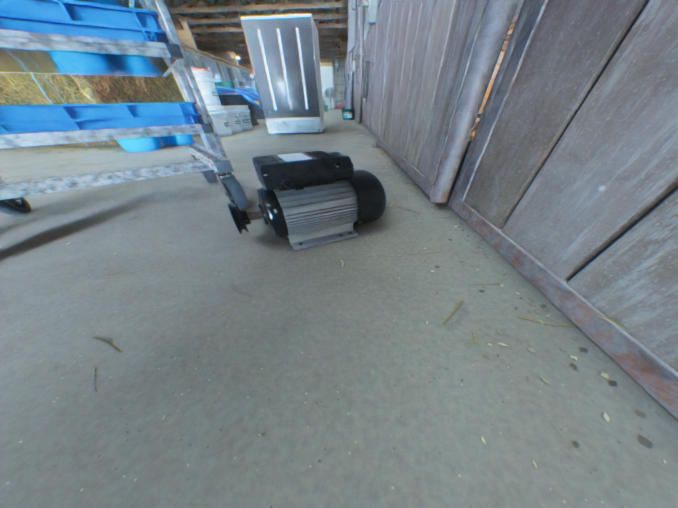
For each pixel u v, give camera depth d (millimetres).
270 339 321
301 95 2362
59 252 535
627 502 184
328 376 275
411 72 860
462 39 497
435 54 638
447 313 352
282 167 408
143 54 466
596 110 295
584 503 184
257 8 7271
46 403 257
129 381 276
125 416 244
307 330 332
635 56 254
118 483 201
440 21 600
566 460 206
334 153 489
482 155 538
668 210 231
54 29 406
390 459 210
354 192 505
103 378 280
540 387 259
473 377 270
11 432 235
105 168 1313
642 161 251
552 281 358
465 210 609
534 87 389
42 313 373
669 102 229
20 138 445
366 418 237
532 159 396
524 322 334
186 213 716
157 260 496
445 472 201
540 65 376
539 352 294
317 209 480
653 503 183
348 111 4610
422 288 401
